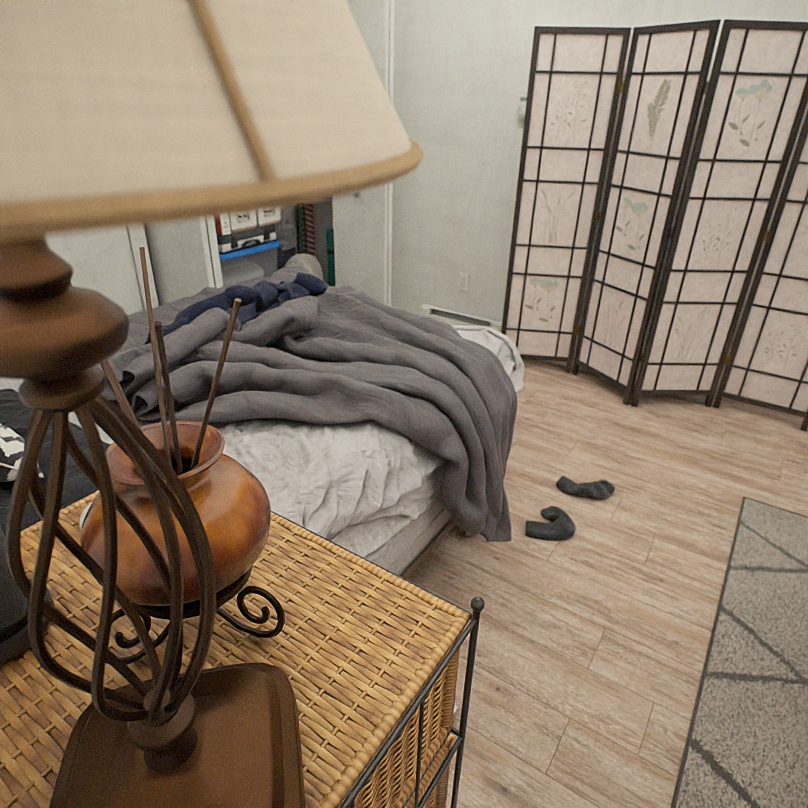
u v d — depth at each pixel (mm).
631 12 2665
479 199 3440
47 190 99
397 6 3257
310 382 1458
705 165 2537
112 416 265
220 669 458
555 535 2160
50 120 100
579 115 2827
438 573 2009
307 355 1725
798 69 2368
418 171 3590
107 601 263
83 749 398
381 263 3543
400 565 1688
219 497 443
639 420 2986
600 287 3134
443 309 3852
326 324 1948
